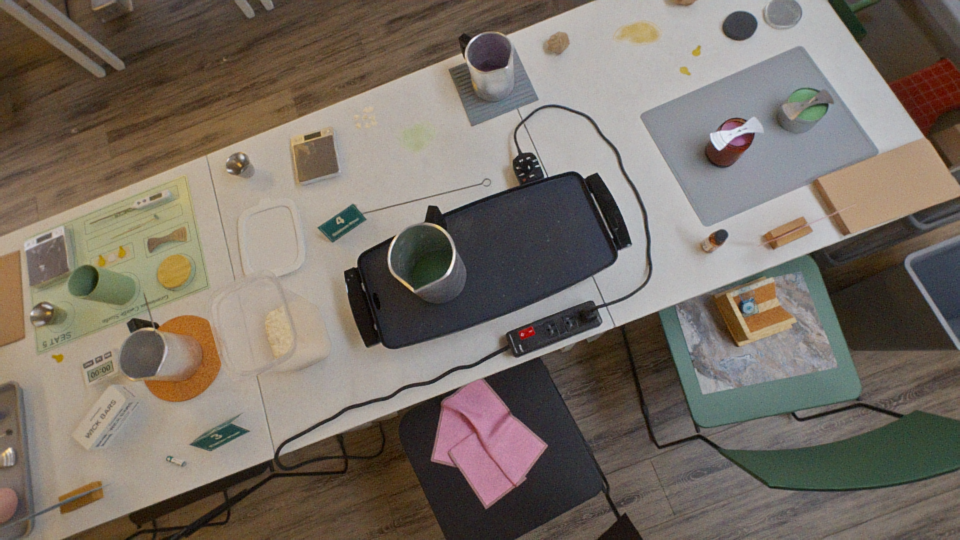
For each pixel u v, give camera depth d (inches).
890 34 51.70
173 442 40.90
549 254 39.05
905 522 58.02
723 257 39.42
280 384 41.07
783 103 40.92
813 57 42.78
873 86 41.50
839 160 40.22
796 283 49.06
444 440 49.26
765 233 39.51
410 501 64.99
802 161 40.55
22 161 86.41
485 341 39.97
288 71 84.56
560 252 38.98
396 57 82.69
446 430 49.48
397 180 44.52
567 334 37.95
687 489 61.55
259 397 41.00
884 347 56.82
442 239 36.69
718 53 43.94
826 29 43.30
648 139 42.68
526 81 45.23
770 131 41.51
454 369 39.37
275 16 87.88
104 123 86.41
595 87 44.52
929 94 48.65
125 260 45.68
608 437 64.12
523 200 40.44
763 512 59.97
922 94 48.73
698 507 60.91
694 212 40.61
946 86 48.63
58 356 44.07
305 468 67.63
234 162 45.77
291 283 43.22
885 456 35.81
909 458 34.53
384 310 39.48
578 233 39.20
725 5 45.06
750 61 43.38
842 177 38.95
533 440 48.29
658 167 41.94
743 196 40.40
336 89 82.50
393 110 46.39
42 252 46.08
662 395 64.62
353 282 39.95
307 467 67.63
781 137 41.27
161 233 45.95
